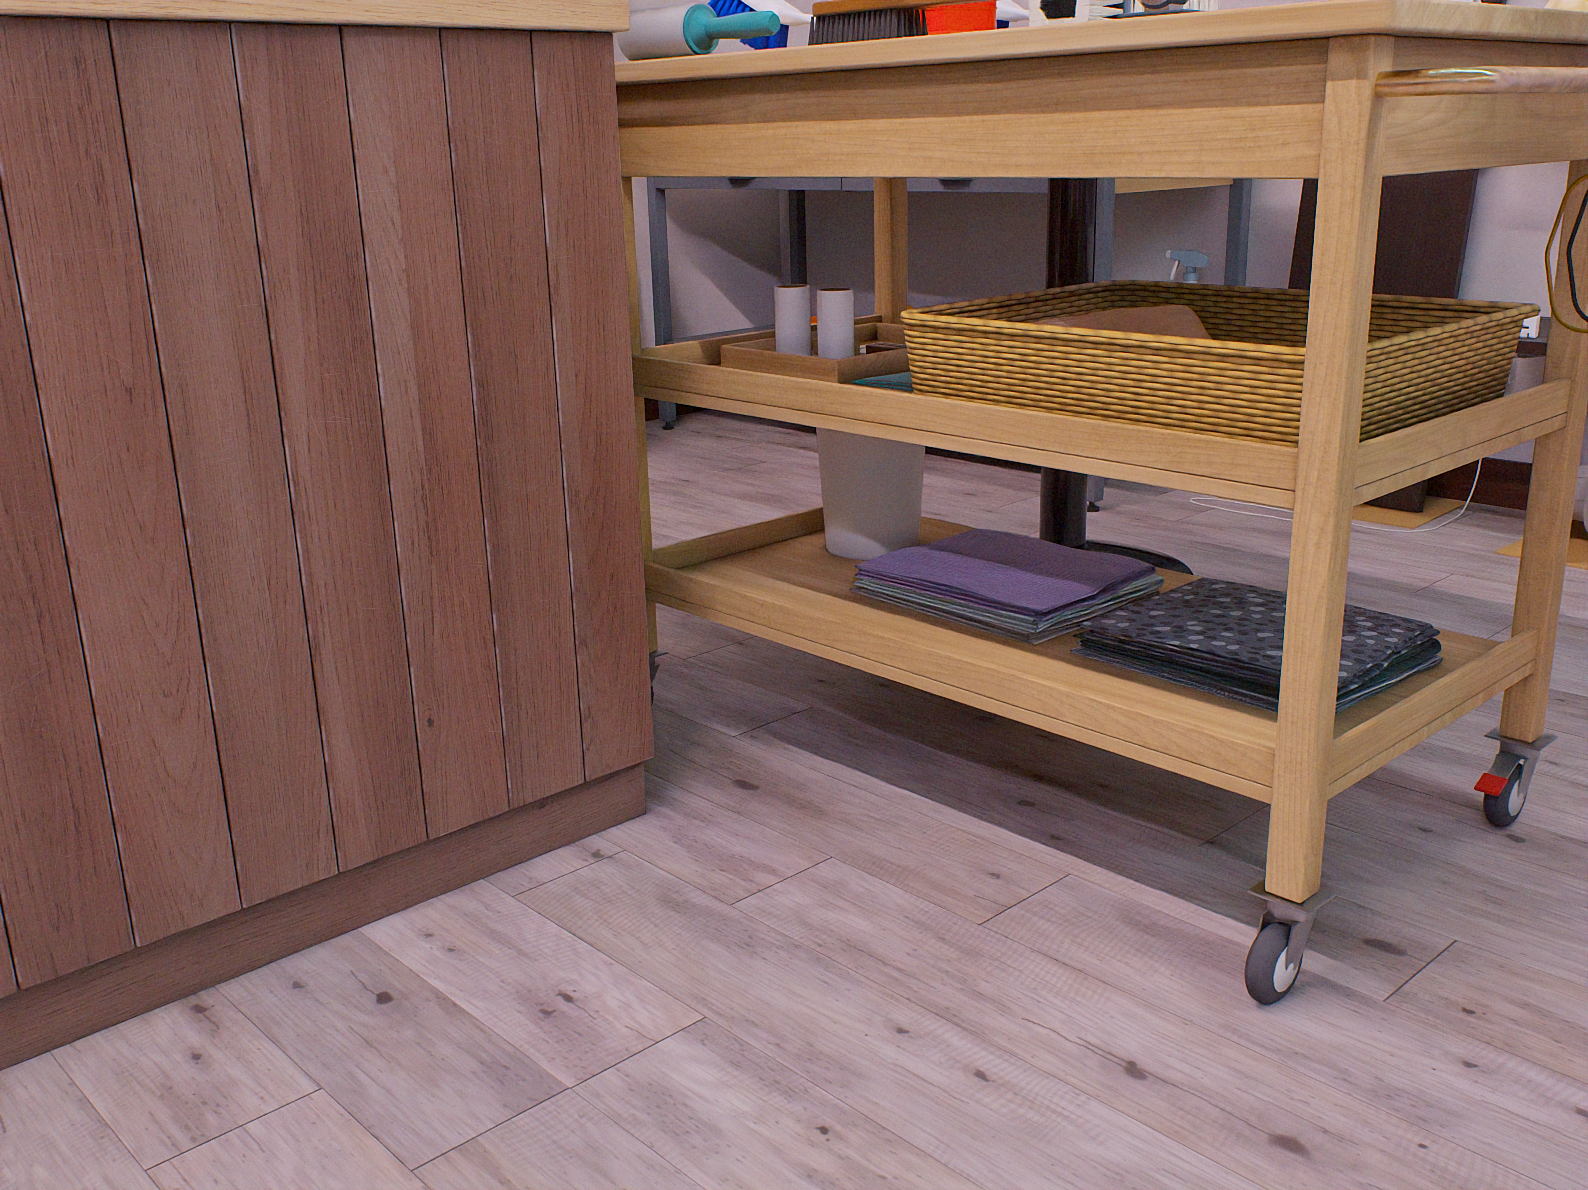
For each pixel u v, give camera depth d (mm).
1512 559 2675
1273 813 1320
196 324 1269
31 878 1268
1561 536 1580
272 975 1446
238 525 1330
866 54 1442
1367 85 1118
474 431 1476
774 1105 1232
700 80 1671
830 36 1496
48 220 1174
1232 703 1517
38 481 1208
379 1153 1187
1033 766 1868
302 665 1400
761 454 3725
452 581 1493
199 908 1378
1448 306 1578
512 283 1472
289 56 1278
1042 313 1778
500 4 1385
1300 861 1311
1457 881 1560
